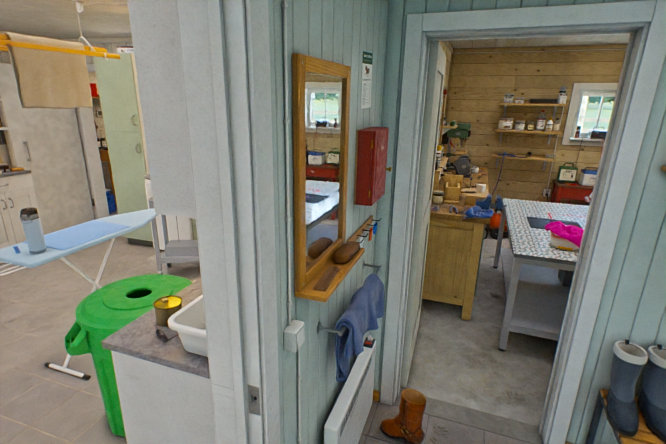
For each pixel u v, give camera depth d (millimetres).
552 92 4825
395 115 1898
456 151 5058
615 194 1667
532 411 2359
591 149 4855
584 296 1824
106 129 4389
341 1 1224
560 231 2738
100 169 5568
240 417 1056
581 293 1839
